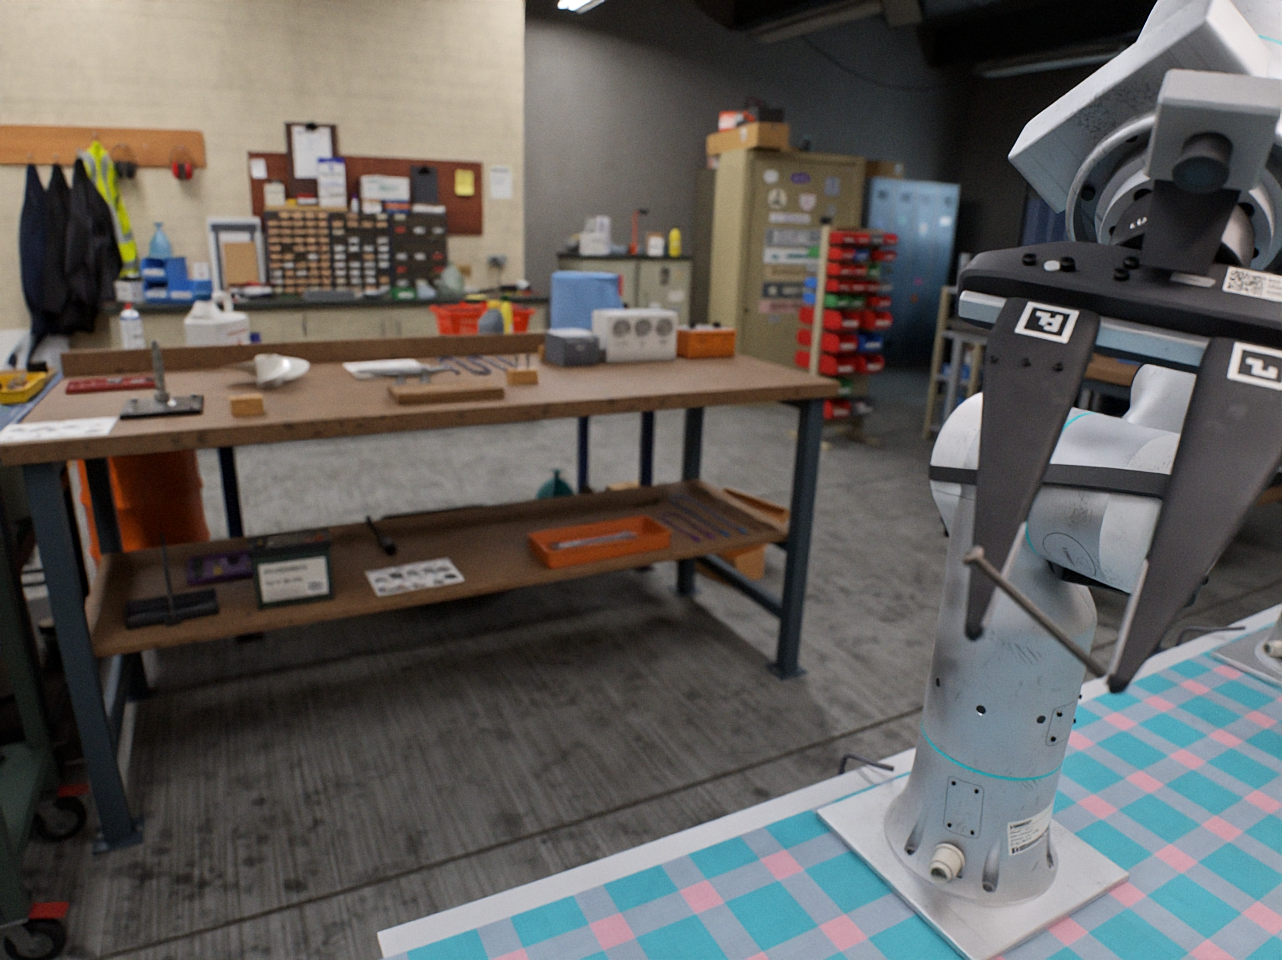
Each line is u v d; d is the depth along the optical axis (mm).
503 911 671
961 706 663
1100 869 713
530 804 1847
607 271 6003
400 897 1565
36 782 1477
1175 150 259
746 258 5794
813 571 3189
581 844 1729
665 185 7237
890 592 3020
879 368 4955
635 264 6090
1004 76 8136
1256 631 1196
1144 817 794
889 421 5813
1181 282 279
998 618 627
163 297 4294
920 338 8512
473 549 2162
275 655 2431
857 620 2793
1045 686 628
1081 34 6725
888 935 654
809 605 2896
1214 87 240
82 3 4130
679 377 2155
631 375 2160
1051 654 619
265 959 1406
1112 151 329
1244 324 263
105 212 4335
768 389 2072
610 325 2311
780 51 7379
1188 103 242
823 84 7686
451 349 2374
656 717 2201
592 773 1963
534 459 4573
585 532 2247
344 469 4275
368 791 1863
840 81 7763
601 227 6058
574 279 3019
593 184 6930
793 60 7466
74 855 1608
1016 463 254
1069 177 343
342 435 1617
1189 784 844
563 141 6705
